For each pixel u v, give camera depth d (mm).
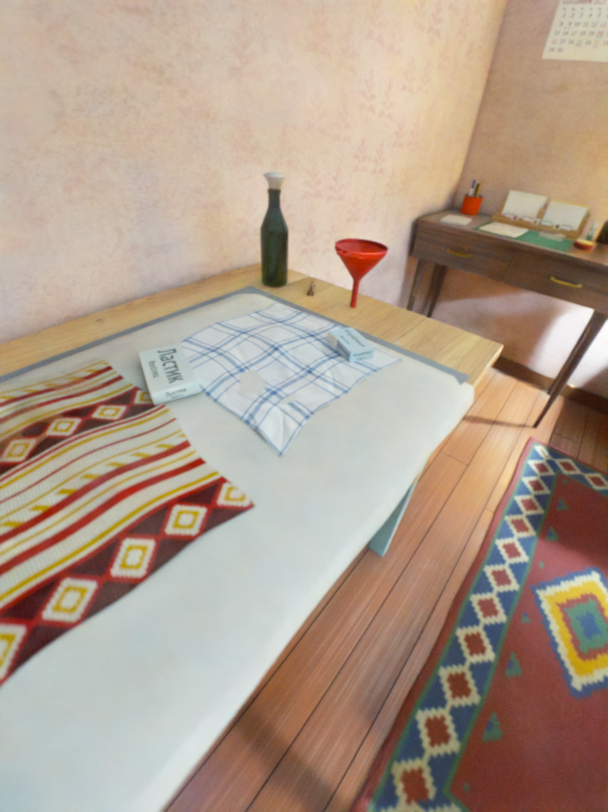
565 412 1727
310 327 604
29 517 298
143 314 624
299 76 734
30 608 243
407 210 1394
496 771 712
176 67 549
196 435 390
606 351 1615
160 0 486
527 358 1867
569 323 1660
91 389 440
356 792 682
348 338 539
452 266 1457
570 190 1414
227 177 721
